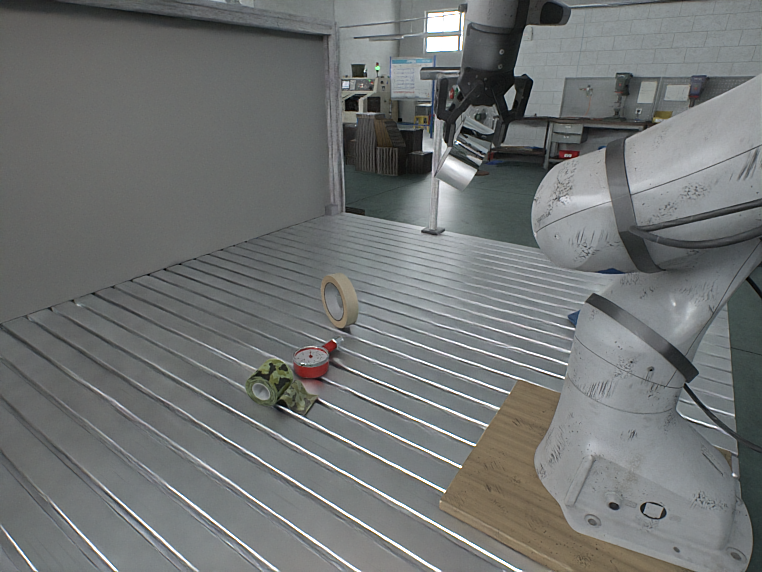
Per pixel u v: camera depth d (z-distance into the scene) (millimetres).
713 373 766
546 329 903
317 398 704
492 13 549
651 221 331
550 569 456
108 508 520
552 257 394
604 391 448
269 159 1410
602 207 341
